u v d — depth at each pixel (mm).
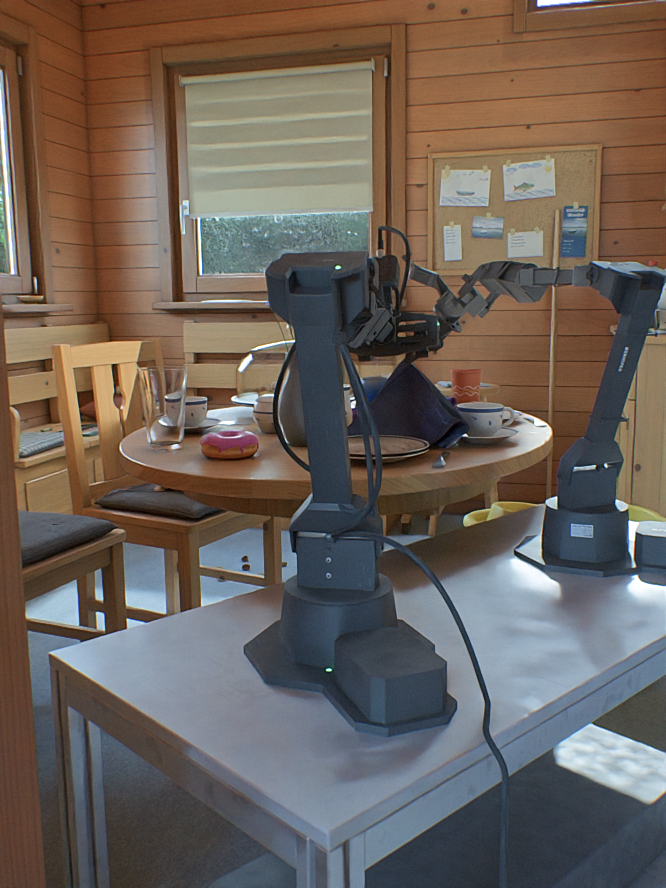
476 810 1245
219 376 4085
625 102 3498
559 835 1185
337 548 952
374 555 945
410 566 1303
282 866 1128
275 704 864
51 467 3149
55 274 3908
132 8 3978
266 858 1144
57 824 1643
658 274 1195
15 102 3636
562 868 1117
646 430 2714
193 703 868
